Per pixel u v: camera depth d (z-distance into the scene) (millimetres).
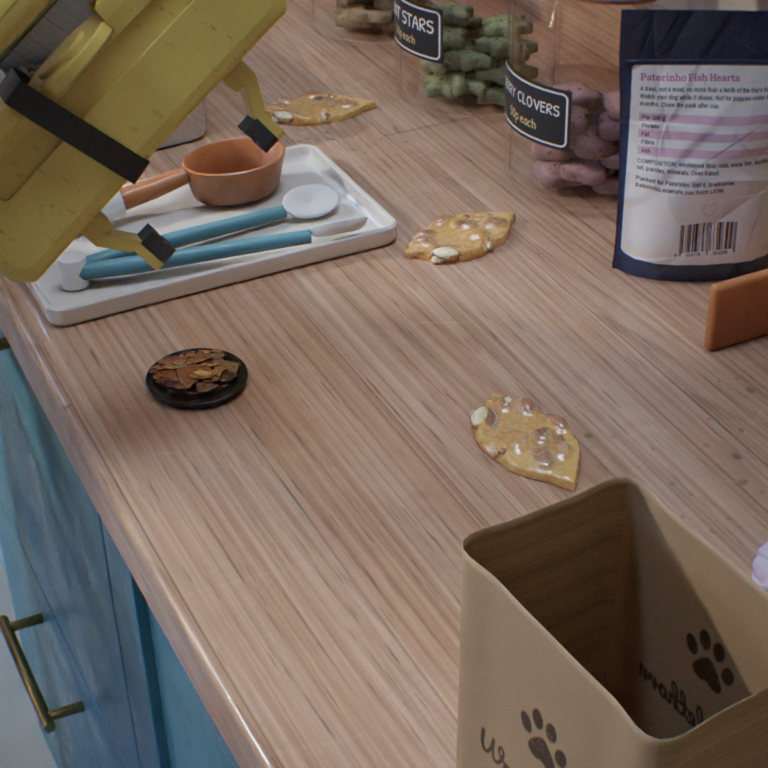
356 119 1220
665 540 577
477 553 567
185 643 748
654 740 475
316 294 996
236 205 1092
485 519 806
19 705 1935
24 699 1944
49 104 735
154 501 822
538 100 1045
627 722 484
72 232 771
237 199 1080
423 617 745
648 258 995
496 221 1055
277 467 846
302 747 676
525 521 570
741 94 944
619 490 589
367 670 716
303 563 779
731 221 980
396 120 1217
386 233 1040
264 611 750
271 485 833
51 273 1018
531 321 966
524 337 951
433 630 738
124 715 1153
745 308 928
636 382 909
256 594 760
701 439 861
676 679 598
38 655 1569
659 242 984
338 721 689
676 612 585
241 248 1013
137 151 767
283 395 903
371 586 764
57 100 747
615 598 620
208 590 763
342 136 1193
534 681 535
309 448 860
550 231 1062
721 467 839
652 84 942
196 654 732
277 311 980
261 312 979
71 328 967
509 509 813
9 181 755
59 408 902
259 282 1010
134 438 869
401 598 757
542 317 970
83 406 896
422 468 843
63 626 1330
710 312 920
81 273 991
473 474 838
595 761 513
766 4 1120
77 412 891
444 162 1153
